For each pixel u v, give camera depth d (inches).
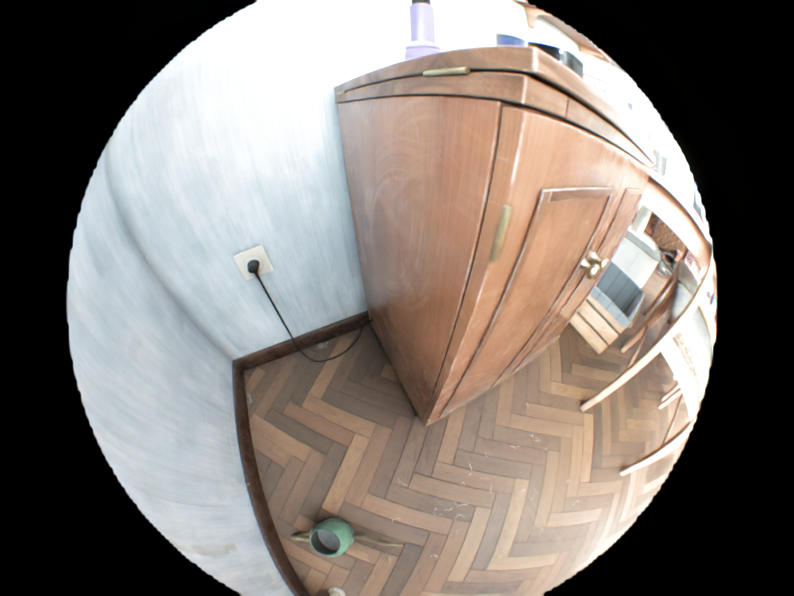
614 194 7.56
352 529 16.94
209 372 21.55
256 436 24.03
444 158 6.45
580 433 21.73
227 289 21.48
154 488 5.91
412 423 25.73
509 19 9.57
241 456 19.86
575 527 12.91
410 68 5.33
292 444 23.78
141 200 10.81
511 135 3.94
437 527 17.18
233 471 16.99
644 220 31.40
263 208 18.07
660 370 23.93
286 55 9.71
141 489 4.37
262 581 7.41
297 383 29.43
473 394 21.96
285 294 25.74
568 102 3.25
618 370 26.57
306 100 13.29
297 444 23.83
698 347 7.98
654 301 29.54
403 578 12.83
